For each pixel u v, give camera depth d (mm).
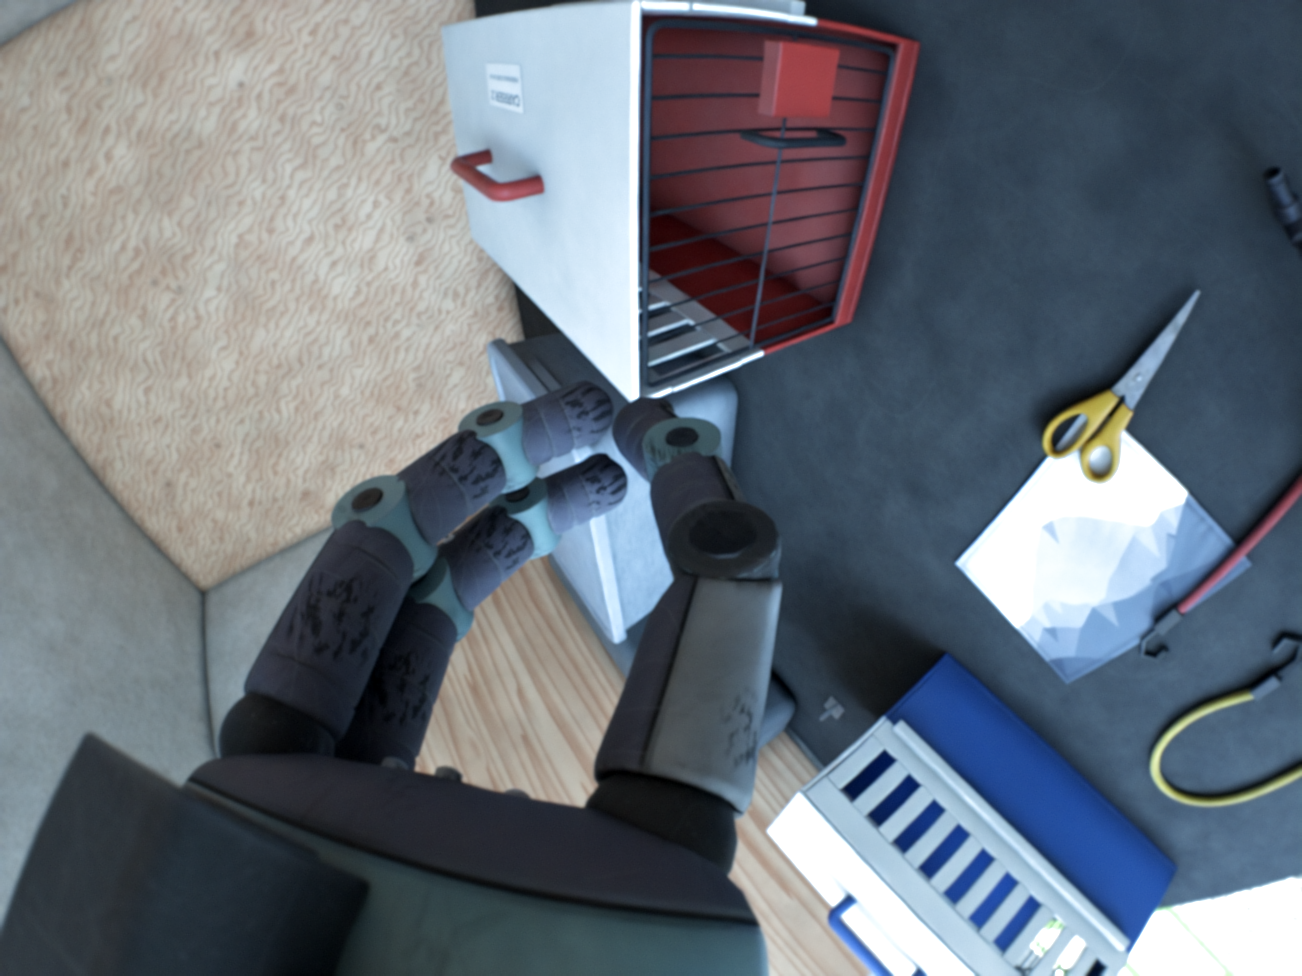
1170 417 300
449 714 1227
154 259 839
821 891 641
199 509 1285
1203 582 303
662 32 546
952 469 526
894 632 727
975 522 525
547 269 479
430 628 85
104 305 794
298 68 809
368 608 67
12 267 543
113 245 738
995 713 566
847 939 490
